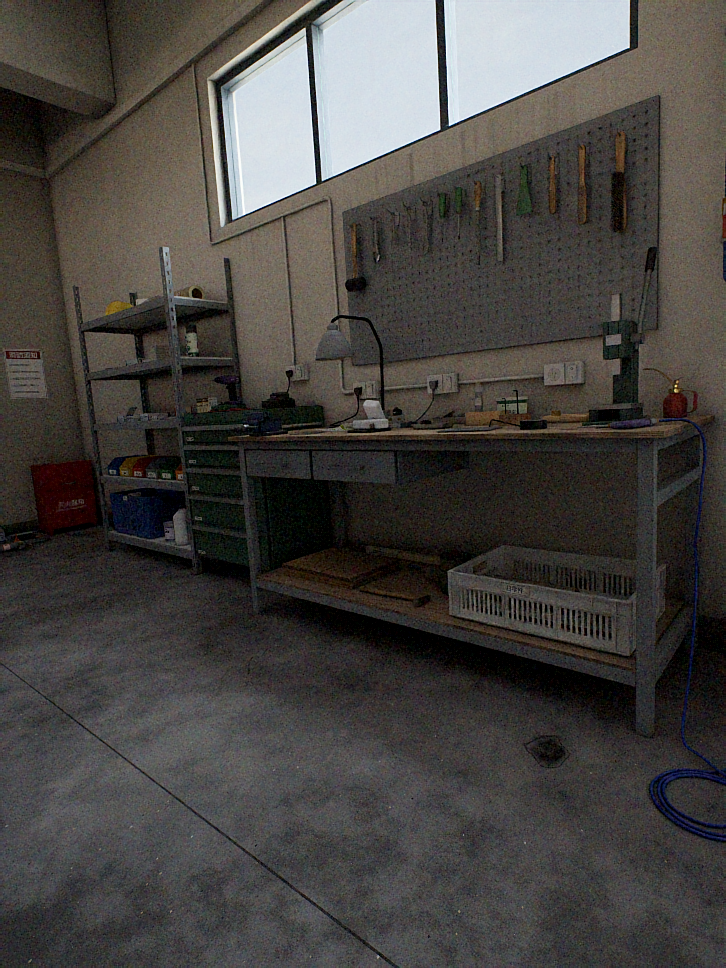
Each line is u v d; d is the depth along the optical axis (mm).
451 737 1597
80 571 3614
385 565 2503
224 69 3263
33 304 4837
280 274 3173
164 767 1542
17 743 1703
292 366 3156
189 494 3301
